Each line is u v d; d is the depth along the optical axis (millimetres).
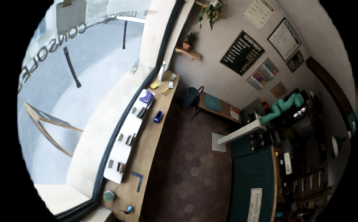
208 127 1955
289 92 1306
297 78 1017
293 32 525
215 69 1402
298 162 2614
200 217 928
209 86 1687
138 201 474
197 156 1532
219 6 576
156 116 891
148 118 890
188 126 1784
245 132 1279
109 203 358
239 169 1421
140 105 844
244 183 1166
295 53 735
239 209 914
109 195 363
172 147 1459
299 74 943
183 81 1694
